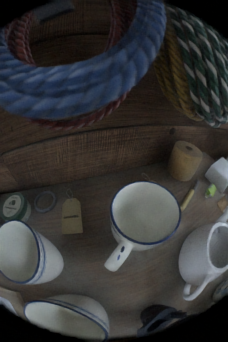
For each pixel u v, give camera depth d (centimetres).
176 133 30.4
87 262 14.2
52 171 26.6
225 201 19.0
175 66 6.3
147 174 31.3
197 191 24.5
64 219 20.9
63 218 21.1
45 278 6.4
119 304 7.1
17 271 6.3
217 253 8.8
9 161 20.6
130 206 18.4
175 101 10.9
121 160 30.9
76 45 10.9
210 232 9.1
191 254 9.2
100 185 28.7
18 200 19.9
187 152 24.3
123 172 32.3
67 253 15.2
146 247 9.1
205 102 6.2
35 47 8.1
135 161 32.7
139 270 12.5
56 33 7.3
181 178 27.5
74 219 21.1
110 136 25.4
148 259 14.0
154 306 5.1
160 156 34.6
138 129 26.2
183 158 24.5
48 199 25.0
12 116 15.4
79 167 28.3
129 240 9.0
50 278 7.3
